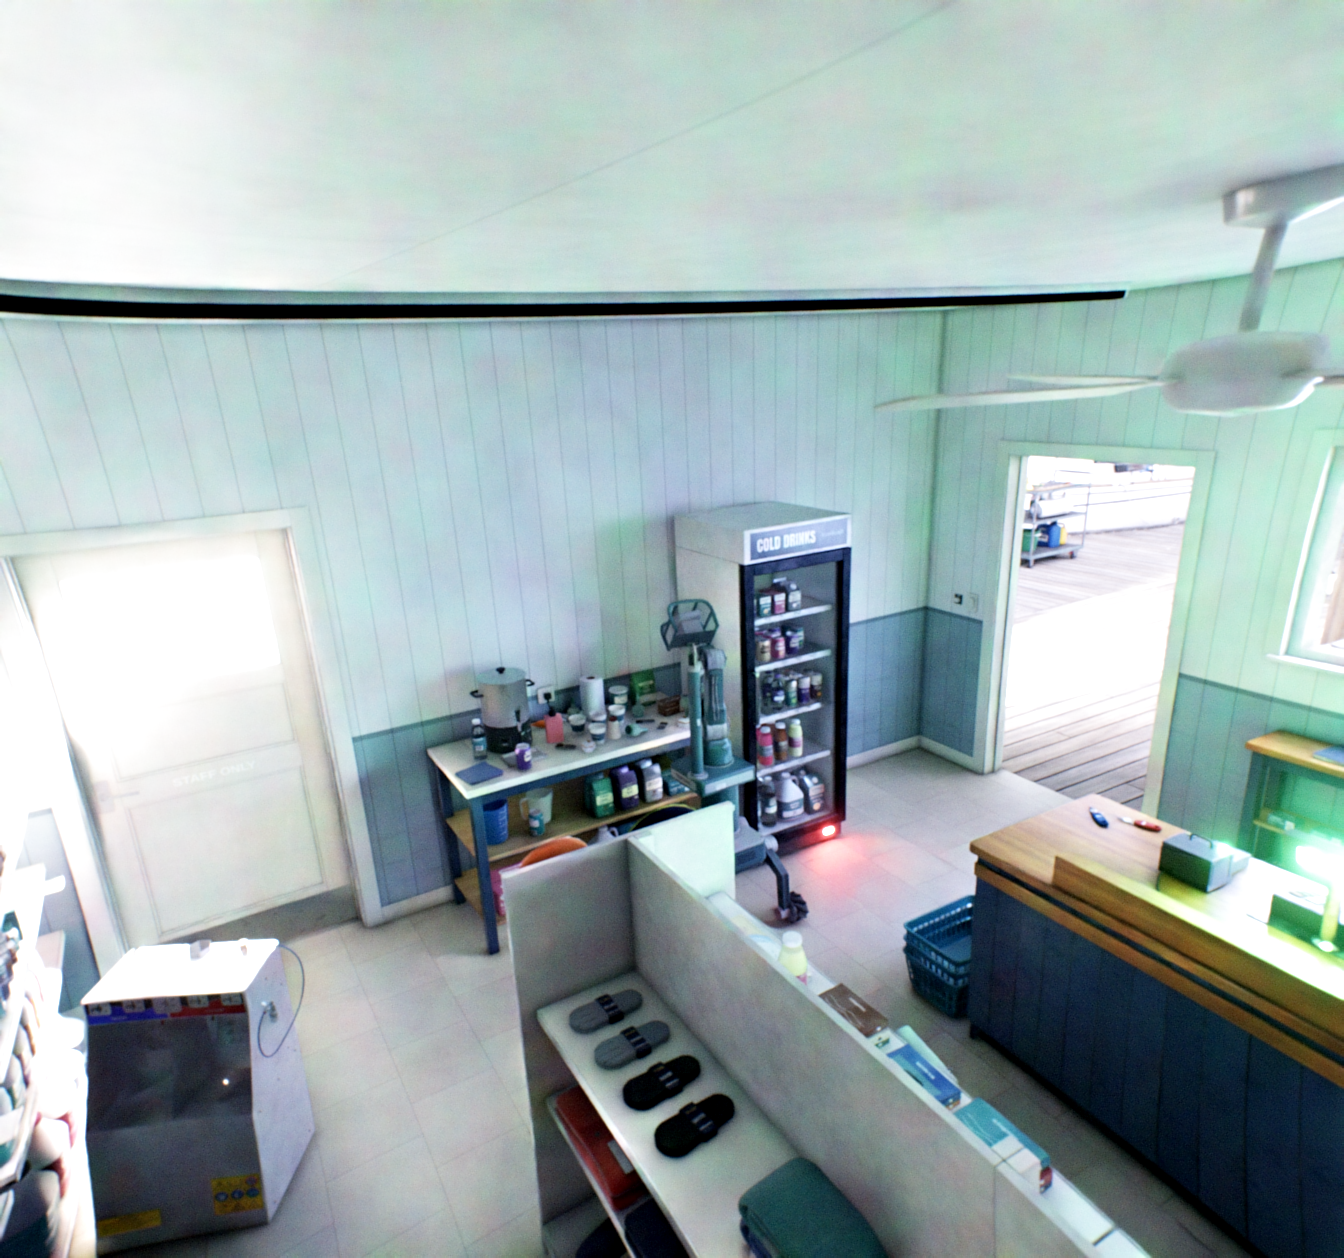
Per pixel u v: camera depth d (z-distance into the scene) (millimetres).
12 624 3281
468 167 843
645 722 4341
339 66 570
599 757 4033
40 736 3418
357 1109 3278
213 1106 2840
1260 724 4082
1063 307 4444
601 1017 2378
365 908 4263
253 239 1260
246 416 3464
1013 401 1449
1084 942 2876
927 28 554
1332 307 3585
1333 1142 2436
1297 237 2351
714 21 515
